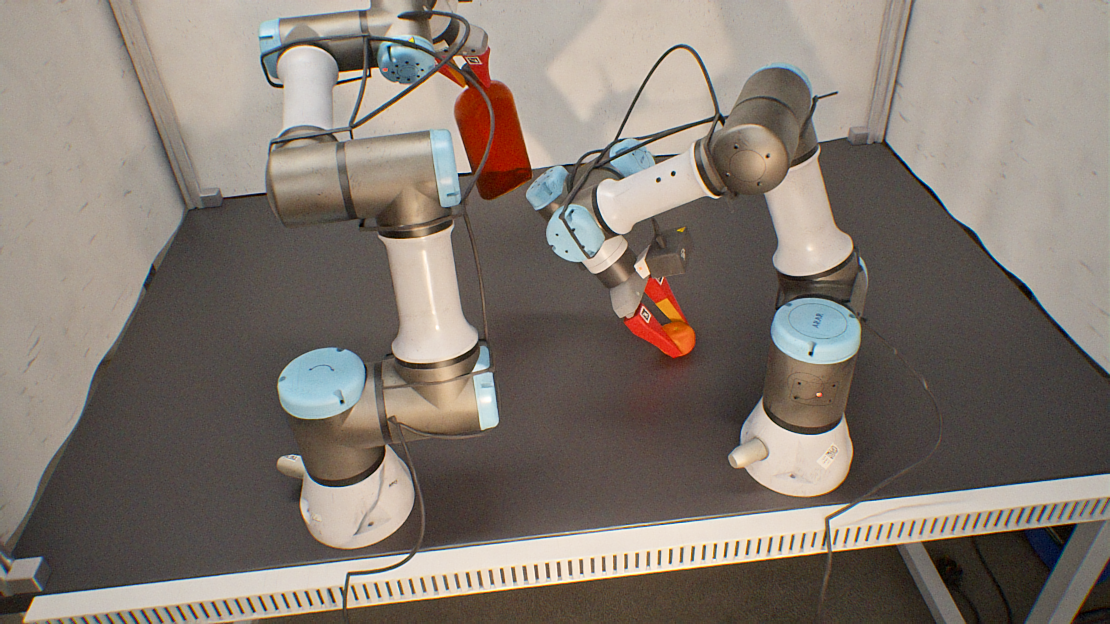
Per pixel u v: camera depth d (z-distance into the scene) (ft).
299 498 3.172
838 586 5.758
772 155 2.487
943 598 4.866
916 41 4.739
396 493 2.994
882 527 2.977
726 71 4.973
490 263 4.396
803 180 2.852
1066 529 5.329
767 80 2.746
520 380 3.639
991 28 4.001
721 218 4.625
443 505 3.104
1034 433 3.220
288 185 2.404
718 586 5.813
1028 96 3.787
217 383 3.741
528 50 4.781
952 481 3.056
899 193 4.730
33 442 3.311
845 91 5.127
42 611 2.846
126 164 4.373
